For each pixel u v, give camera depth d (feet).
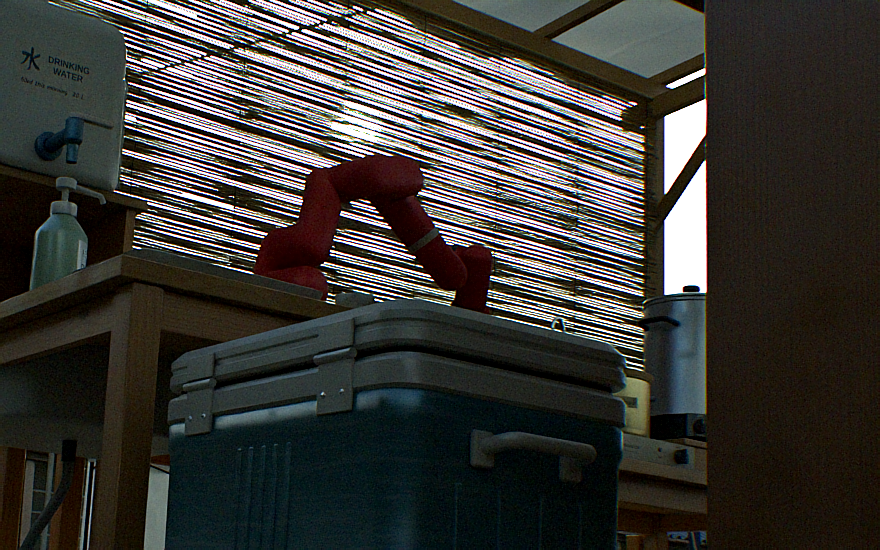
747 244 3.058
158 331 4.787
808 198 2.942
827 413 2.821
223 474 4.142
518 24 11.925
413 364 3.487
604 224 12.017
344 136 10.538
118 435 4.670
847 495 2.753
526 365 3.681
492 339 3.626
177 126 9.718
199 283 4.887
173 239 9.583
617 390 3.923
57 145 7.230
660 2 11.469
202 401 4.277
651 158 12.488
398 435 3.476
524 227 11.479
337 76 10.583
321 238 9.129
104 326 4.972
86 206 7.751
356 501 3.548
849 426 2.774
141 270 4.763
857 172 2.852
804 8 3.030
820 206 2.914
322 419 3.720
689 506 9.646
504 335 3.642
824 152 2.927
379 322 3.567
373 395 3.539
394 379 3.492
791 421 2.890
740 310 3.045
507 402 3.625
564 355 3.759
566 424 3.727
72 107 7.497
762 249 3.021
